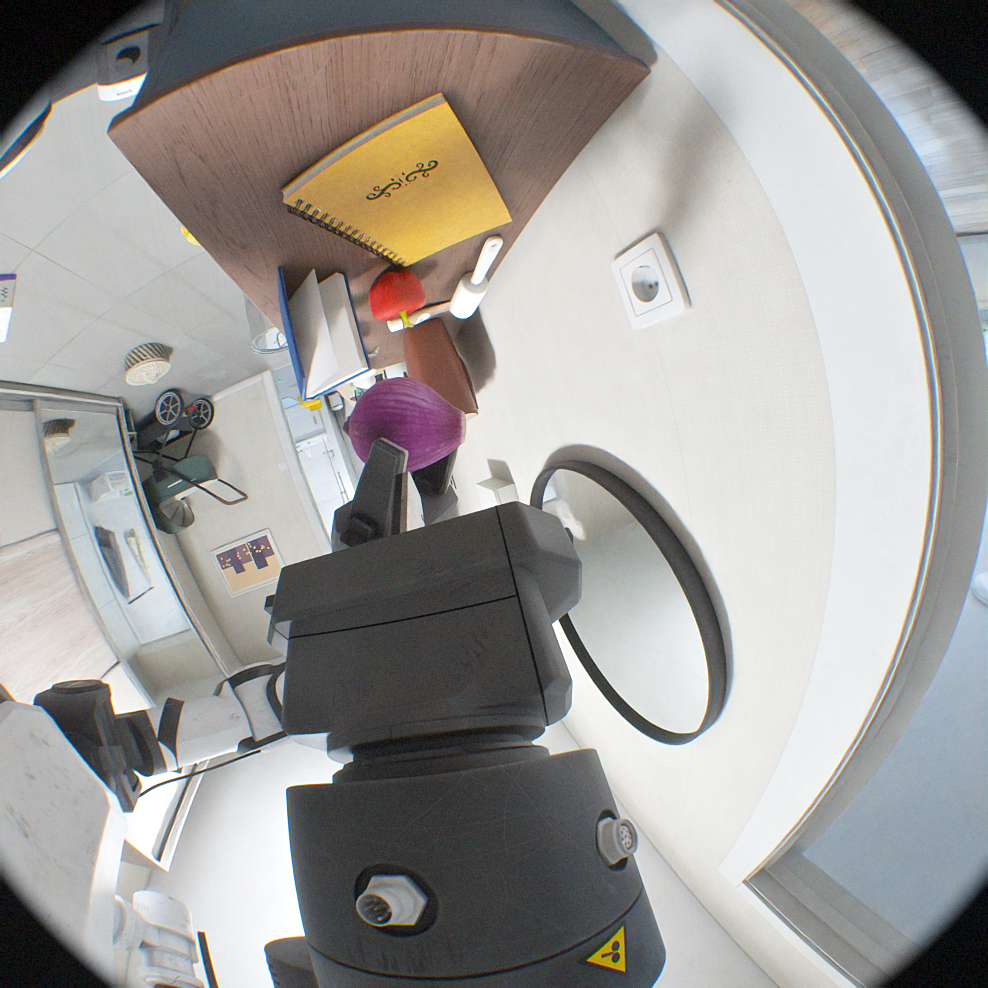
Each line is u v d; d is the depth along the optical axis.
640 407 0.379
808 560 0.220
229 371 2.147
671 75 0.106
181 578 2.380
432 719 0.067
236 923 0.433
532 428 0.709
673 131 0.151
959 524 0.123
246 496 2.498
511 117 0.172
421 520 0.169
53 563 0.731
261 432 2.628
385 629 0.092
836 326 0.132
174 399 1.841
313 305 0.355
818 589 0.213
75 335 0.657
